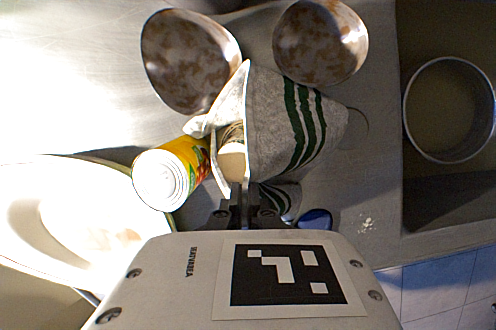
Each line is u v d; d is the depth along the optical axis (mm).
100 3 222
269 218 135
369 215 432
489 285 2064
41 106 251
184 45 240
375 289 90
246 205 165
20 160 244
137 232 327
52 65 237
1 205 265
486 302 2186
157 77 233
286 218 320
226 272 77
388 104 349
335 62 302
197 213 363
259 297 70
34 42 229
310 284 81
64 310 900
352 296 82
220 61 267
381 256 479
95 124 265
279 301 71
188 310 59
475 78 552
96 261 333
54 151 272
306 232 116
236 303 66
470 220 496
